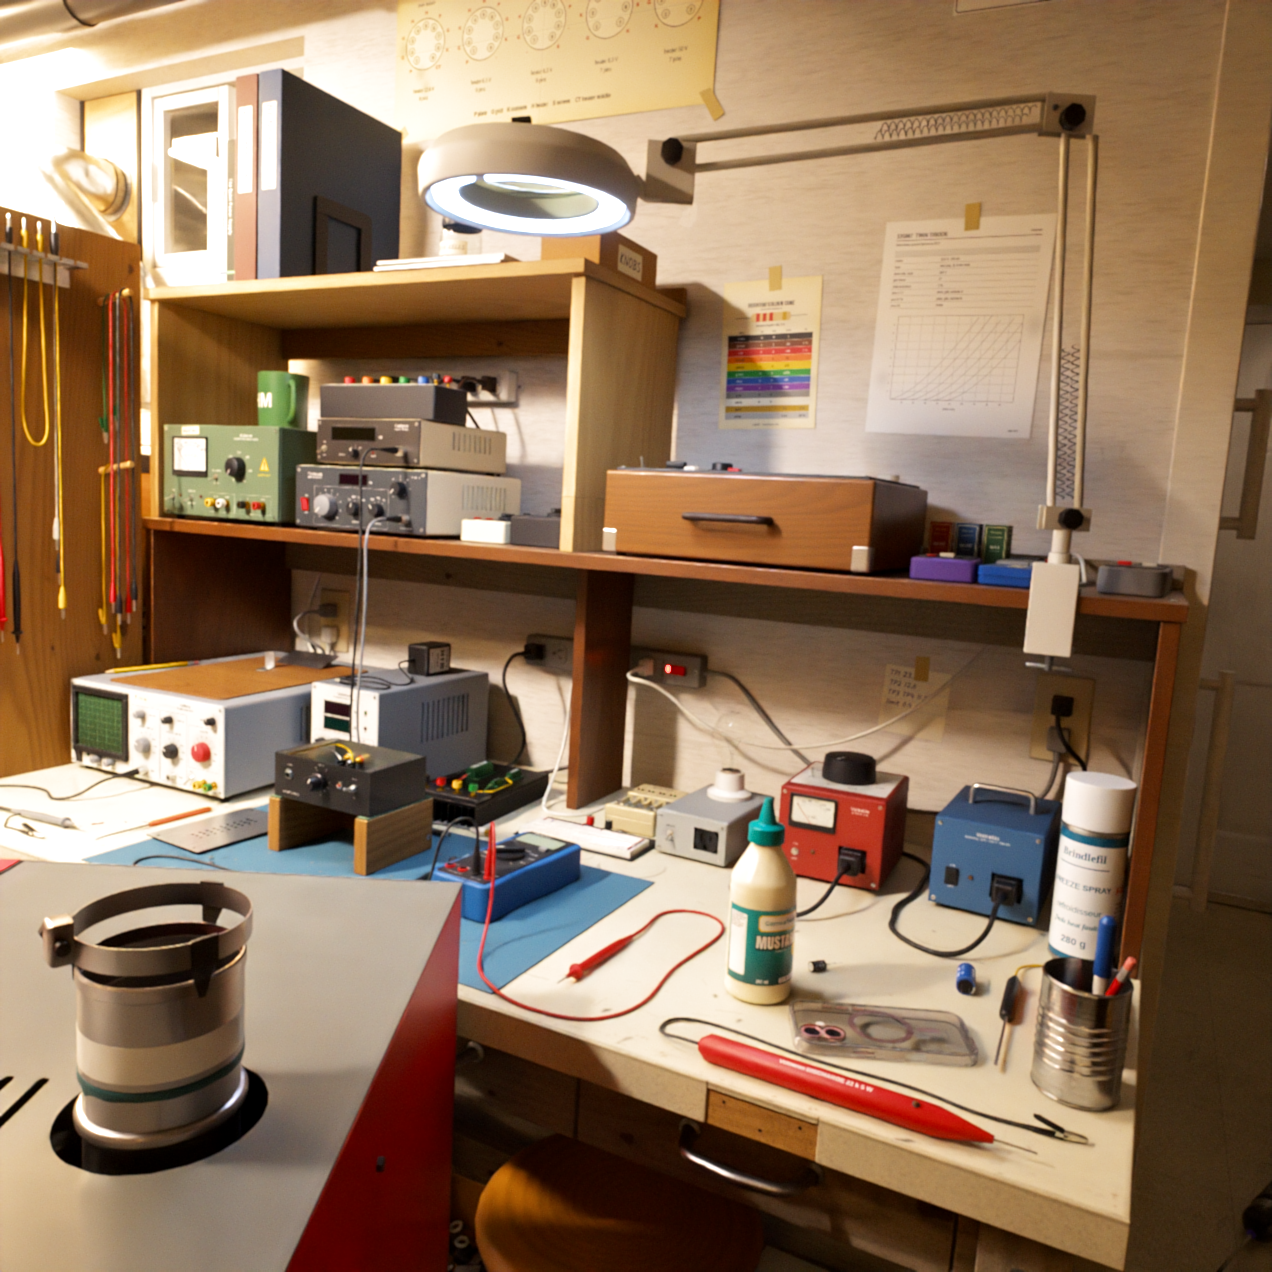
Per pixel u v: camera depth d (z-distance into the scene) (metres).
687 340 1.504
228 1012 0.512
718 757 1.539
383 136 1.627
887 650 1.406
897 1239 0.798
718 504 1.182
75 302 1.474
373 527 1.426
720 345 1.481
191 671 1.595
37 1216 0.449
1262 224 2.893
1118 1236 0.657
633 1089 0.819
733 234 1.457
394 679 1.534
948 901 1.159
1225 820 3.442
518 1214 1.025
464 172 0.884
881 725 1.379
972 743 1.364
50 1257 0.426
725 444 1.490
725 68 1.441
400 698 1.461
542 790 1.510
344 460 1.460
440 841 1.037
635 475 1.231
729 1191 0.864
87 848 1.202
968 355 1.323
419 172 0.944
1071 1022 0.773
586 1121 0.926
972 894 1.145
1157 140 1.205
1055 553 1.019
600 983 0.937
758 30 1.415
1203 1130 2.133
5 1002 0.628
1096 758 1.295
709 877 1.224
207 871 0.859
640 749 1.601
